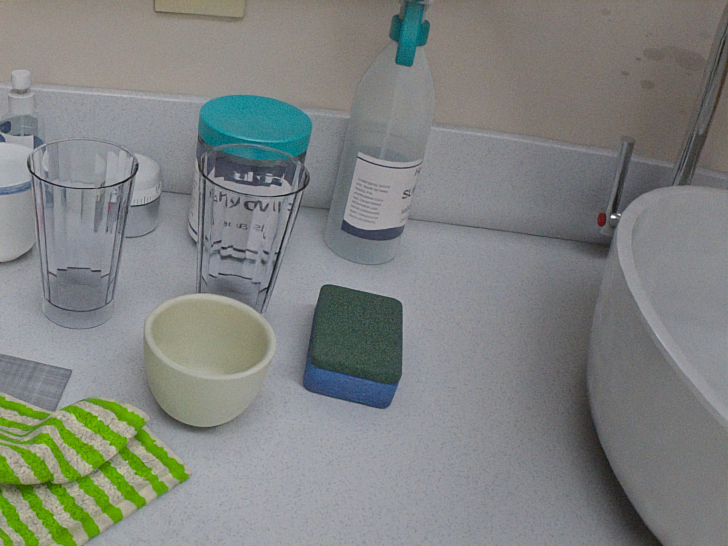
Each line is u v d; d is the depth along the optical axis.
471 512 0.430
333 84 0.675
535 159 0.640
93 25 0.701
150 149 0.739
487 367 0.535
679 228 0.493
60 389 0.536
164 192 0.762
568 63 0.598
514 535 0.411
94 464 0.459
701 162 0.599
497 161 0.652
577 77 0.602
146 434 0.496
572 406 0.494
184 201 0.746
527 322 0.575
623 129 0.612
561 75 0.606
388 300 0.557
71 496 0.457
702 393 0.310
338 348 0.516
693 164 0.543
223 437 0.496
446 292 0.614
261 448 0.487
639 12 0.549
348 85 0.671
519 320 0.578
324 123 0.680
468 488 0.445
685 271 0.509
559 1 0.571
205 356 0.533
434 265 0.646
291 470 0.470
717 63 0.491
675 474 0.331
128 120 0.728
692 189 0.482
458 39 0.619
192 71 0.703
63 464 0.453
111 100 0.720
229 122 0.617
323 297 0.564
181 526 0.440
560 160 0.633
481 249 0.665
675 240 0.498
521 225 0.680
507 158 0.648
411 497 0.444
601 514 0.412
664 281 0.511
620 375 0.388
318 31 0.651
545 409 0.494
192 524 0.441
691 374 0.321
